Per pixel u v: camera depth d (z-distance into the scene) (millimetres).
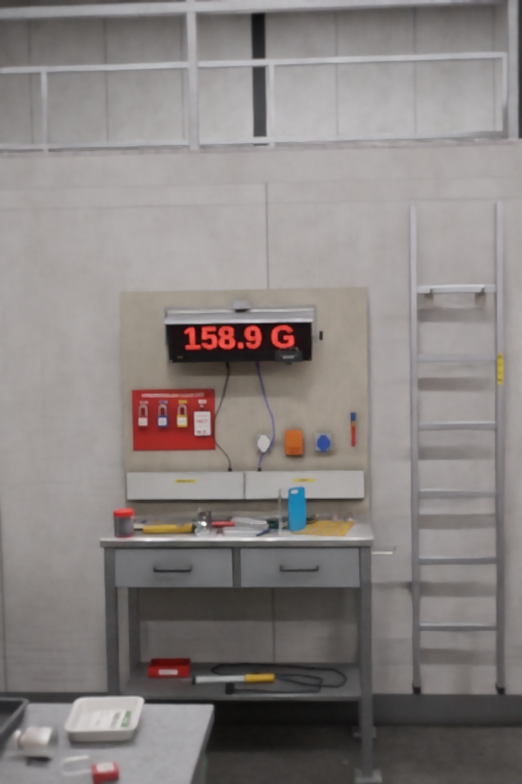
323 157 4211
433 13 12973
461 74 13002
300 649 4353
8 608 4417
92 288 4303
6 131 13392
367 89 13084
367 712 3802
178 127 13257
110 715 2066
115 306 4303
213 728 4332
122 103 13279
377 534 4301
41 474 4369
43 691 4431
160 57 13211
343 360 4187
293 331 4000
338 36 13061
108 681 3853
